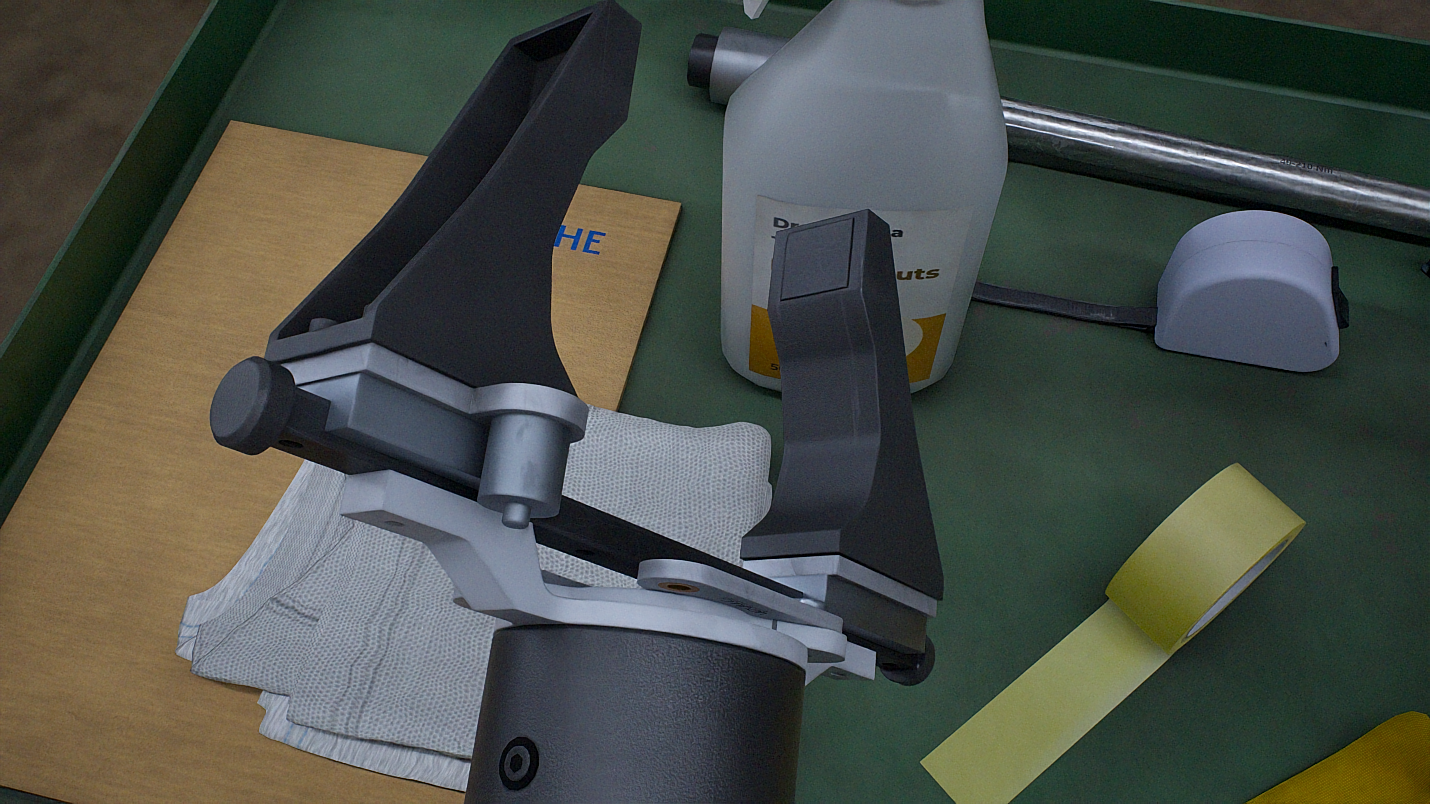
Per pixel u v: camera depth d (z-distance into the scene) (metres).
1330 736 0.469
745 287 0.482
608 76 0.232
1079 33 0.629
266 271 0.566
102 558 0.497
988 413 0.537
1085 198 0.595
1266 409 0.538
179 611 0.486
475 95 0.240
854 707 0.473
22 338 0.511
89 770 0.456
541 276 0.213
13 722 0.465
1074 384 0.544
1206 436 0.532
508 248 0.208
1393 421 0.536
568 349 0.546
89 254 0.543
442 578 0.471
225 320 0.553
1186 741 0.468
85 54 1.757
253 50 0.638
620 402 0.538
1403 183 0.571
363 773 0.456
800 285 0.301
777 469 0.523
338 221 0.580
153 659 0.477
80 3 1.806
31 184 1.642
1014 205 0.592
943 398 0.540
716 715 0.213
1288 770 0.463
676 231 0.584
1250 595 0.497
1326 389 0.544
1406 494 0.519
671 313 0.561
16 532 0.502
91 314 0.552
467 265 0.201
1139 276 0.573
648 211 0.584
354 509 0.197
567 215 0.583
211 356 0.544
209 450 0.521
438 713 0.438
